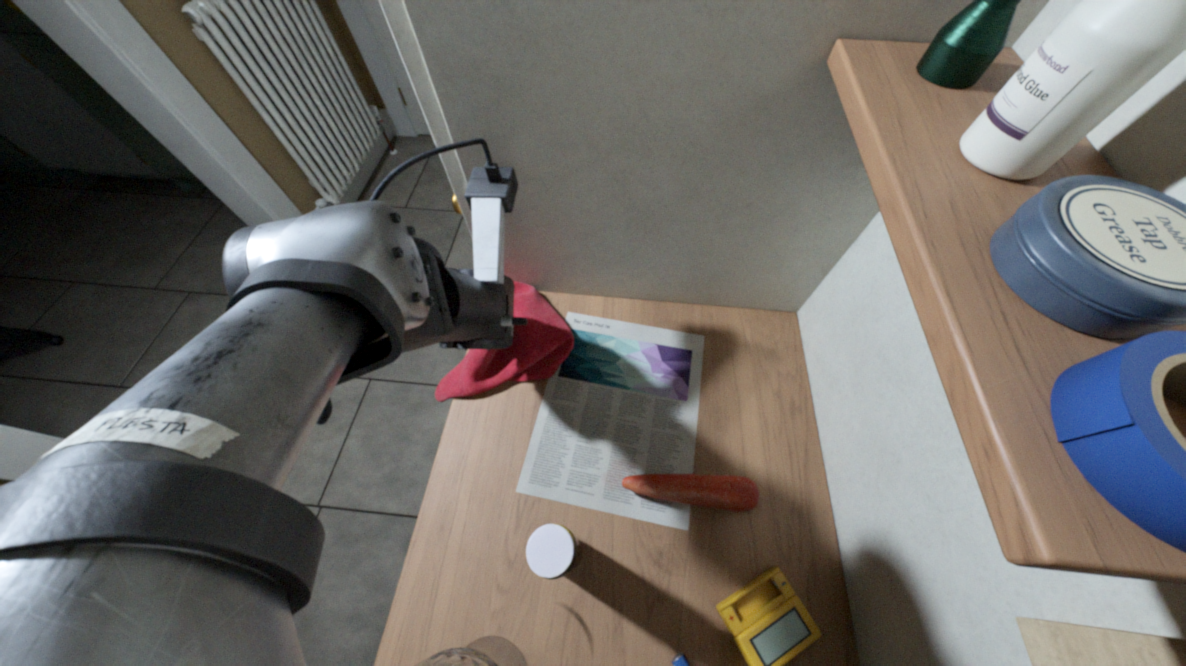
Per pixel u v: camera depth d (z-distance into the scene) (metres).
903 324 0.386
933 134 0.242
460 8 0.311
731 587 0.437
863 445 0.431
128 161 1.879
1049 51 0.185
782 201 0.440
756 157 0.397
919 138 0.240
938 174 0.224
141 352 1.580
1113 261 0.156
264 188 1.500
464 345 0.403
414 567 0.445
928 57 0.267
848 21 0.294
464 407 0.538
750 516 0.472
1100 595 0.218
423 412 1.462
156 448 0.078
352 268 0.160
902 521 0.366
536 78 0.351
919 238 0.200
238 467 0.087
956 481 0.313
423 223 1.935
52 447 0.987
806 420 0.531
